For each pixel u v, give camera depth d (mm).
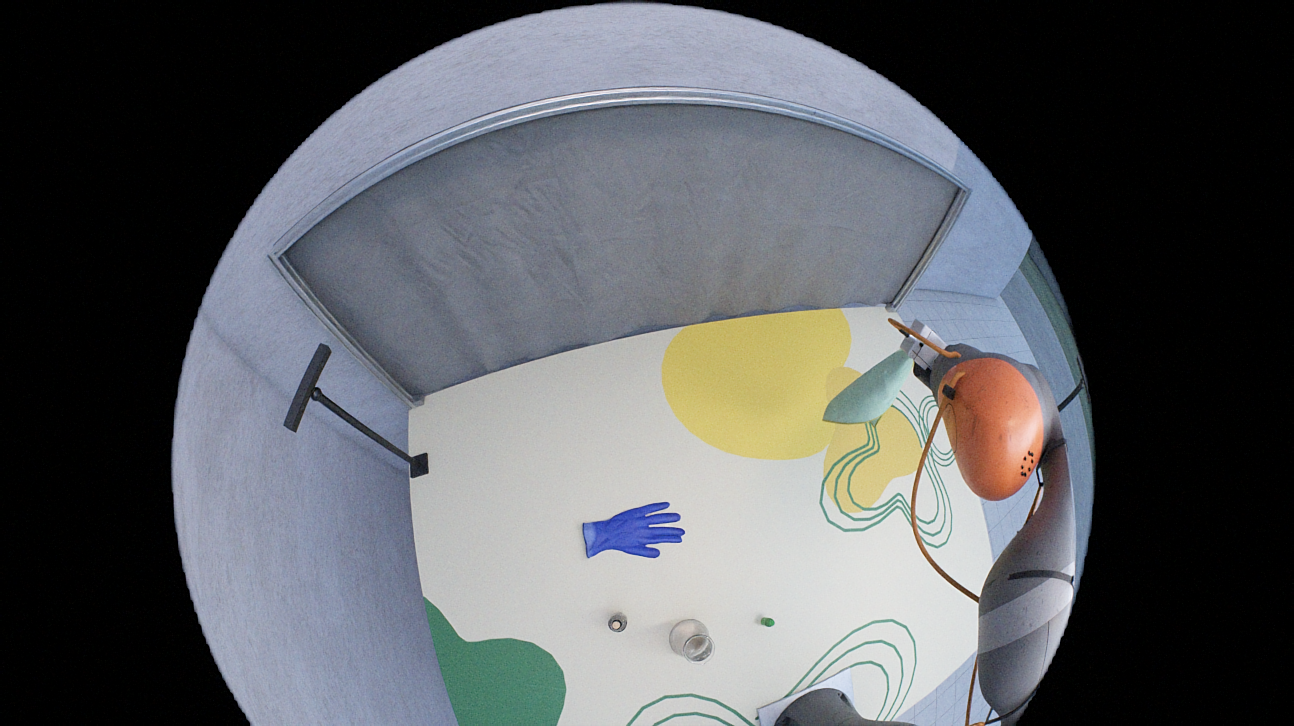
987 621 155
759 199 618
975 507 829
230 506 473
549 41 234
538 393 972
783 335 1017
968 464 222
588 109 369
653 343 1011
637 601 807
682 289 884
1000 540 1477
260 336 537
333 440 1086
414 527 867
